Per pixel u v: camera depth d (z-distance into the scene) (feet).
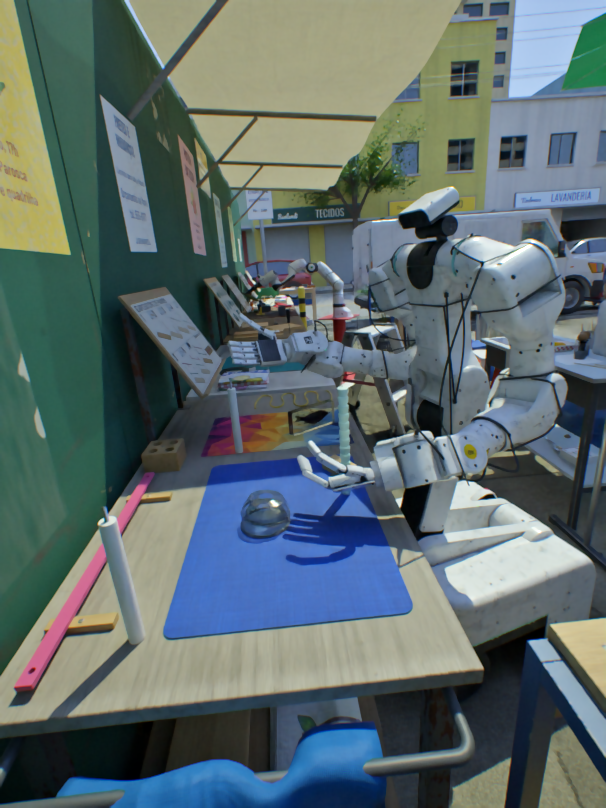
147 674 1.709
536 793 1.825
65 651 1.842
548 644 1.639
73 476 2.661
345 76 6.176
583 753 3.366
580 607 3.943
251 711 3.253
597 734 1.327
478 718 3.673
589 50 7.218
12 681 1.721
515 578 3.638
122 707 1.585
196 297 7.296
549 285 2.709
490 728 3.589
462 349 3.204
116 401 3.462
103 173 3.586
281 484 3.101
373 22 4.971
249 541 2.482
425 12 4.796
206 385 3.883
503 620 3.581
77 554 2.627
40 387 2.384
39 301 2.449
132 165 4.388
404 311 3.979
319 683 1.622
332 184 14.187
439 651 1.718
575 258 23.452
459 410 3.389
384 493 2.898
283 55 5.685
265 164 11.806
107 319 3.404
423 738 1.941
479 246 2.803
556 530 6.022
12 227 2.251
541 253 2.603
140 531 2.666
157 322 3.715
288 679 1.647
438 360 3.430
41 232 2.532
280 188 15.739
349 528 2.536
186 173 7.358
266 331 3.982
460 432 2.501
